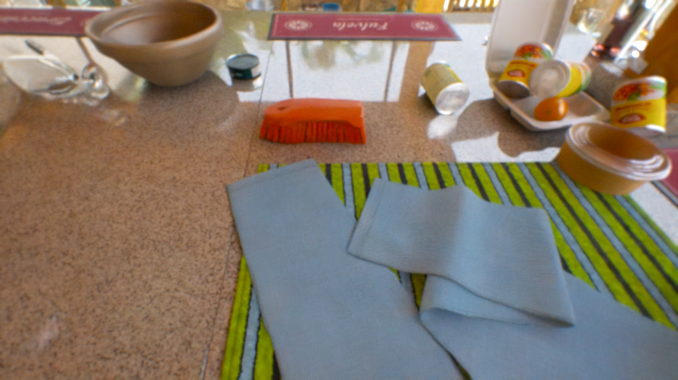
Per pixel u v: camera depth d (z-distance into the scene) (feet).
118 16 2.457
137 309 1.298
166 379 1.133
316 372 1.137
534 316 1.284
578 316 1.298
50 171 1.819
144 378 1.134
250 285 1.365
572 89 2.112
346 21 3.431
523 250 1.469
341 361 1.163
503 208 1.664
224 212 1.647
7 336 1.222
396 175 1.841
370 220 1.593
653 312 1.328
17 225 1.565
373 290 1.353
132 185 1.760
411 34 3.233
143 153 1.941
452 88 2.150
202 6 2.563
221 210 1.656
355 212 1.650
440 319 1.274
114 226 1.572
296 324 1.249
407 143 2.063
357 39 3.129
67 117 2.169
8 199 1.674
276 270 1.406
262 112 2.263
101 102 2.301
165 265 1.434
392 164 1.904
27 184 1.748
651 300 1.363
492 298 1.323
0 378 1.128
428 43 3.127
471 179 1.833
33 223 1.575
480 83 2.615
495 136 2.136
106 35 2.350
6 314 1.277
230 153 1.959
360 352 1.185
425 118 2.258
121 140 2.019
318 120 1.922
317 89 2.491
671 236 1.609
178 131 2.095
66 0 8.805
